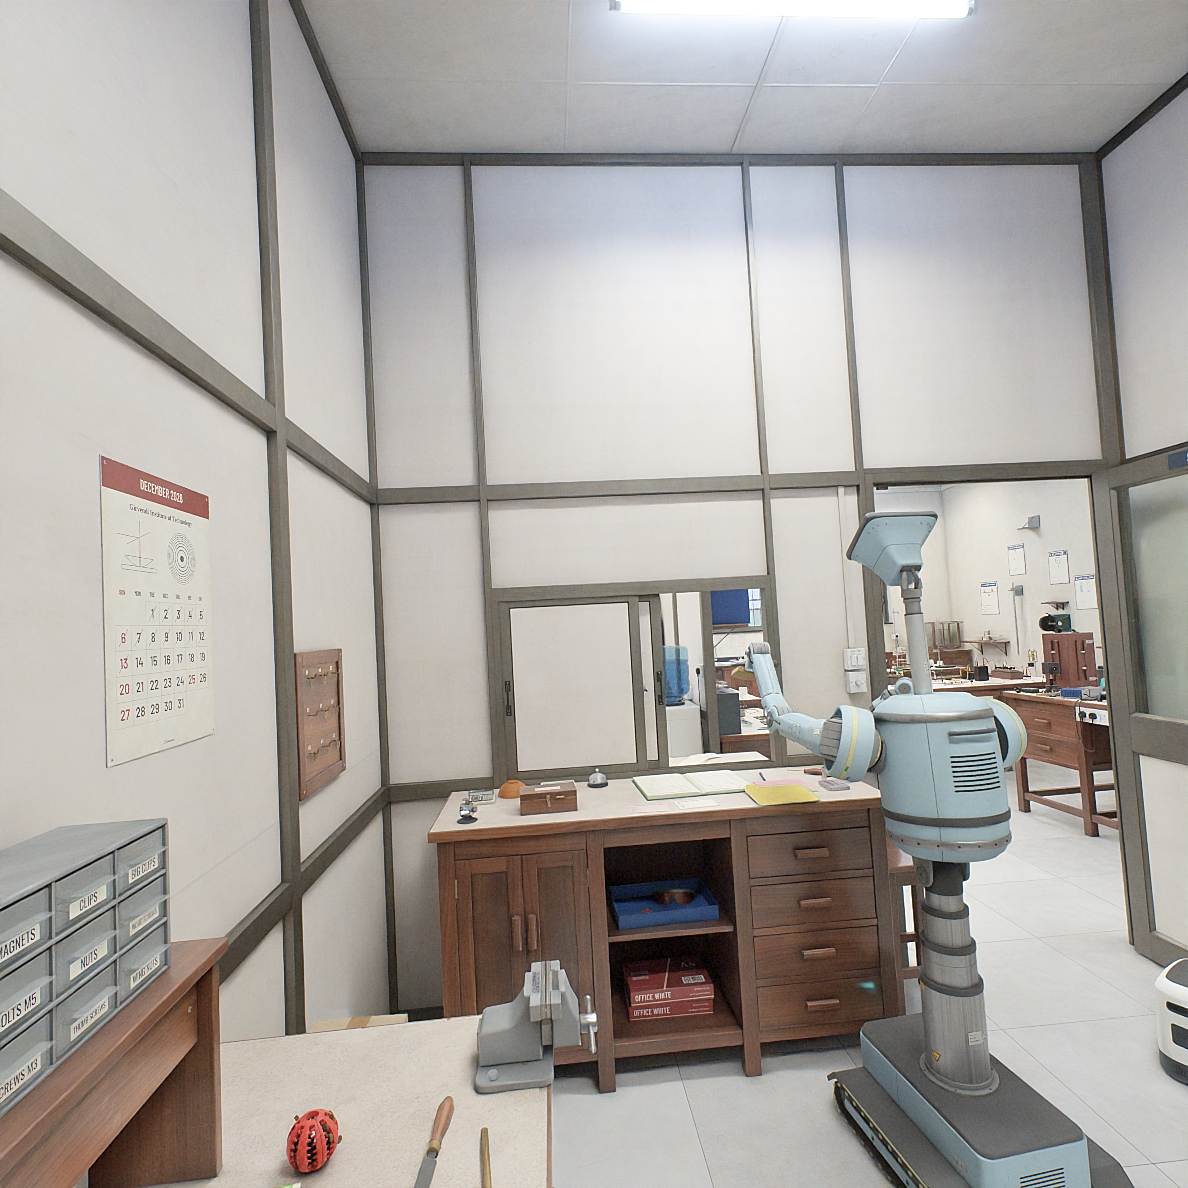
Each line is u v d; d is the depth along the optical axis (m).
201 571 1.376
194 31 1.485
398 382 2.820
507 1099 1.075
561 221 2.910
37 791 0.920
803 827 2.320
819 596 2.924
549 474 2.853
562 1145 2.010
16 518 0.907
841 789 2.425
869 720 1.880
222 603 1.463
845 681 2.915
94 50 1.133
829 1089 2.184
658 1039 2.255
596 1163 1.937
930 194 3.054
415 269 2.849
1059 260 3.089
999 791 1.767
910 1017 2.147
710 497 2.905
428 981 2.716
